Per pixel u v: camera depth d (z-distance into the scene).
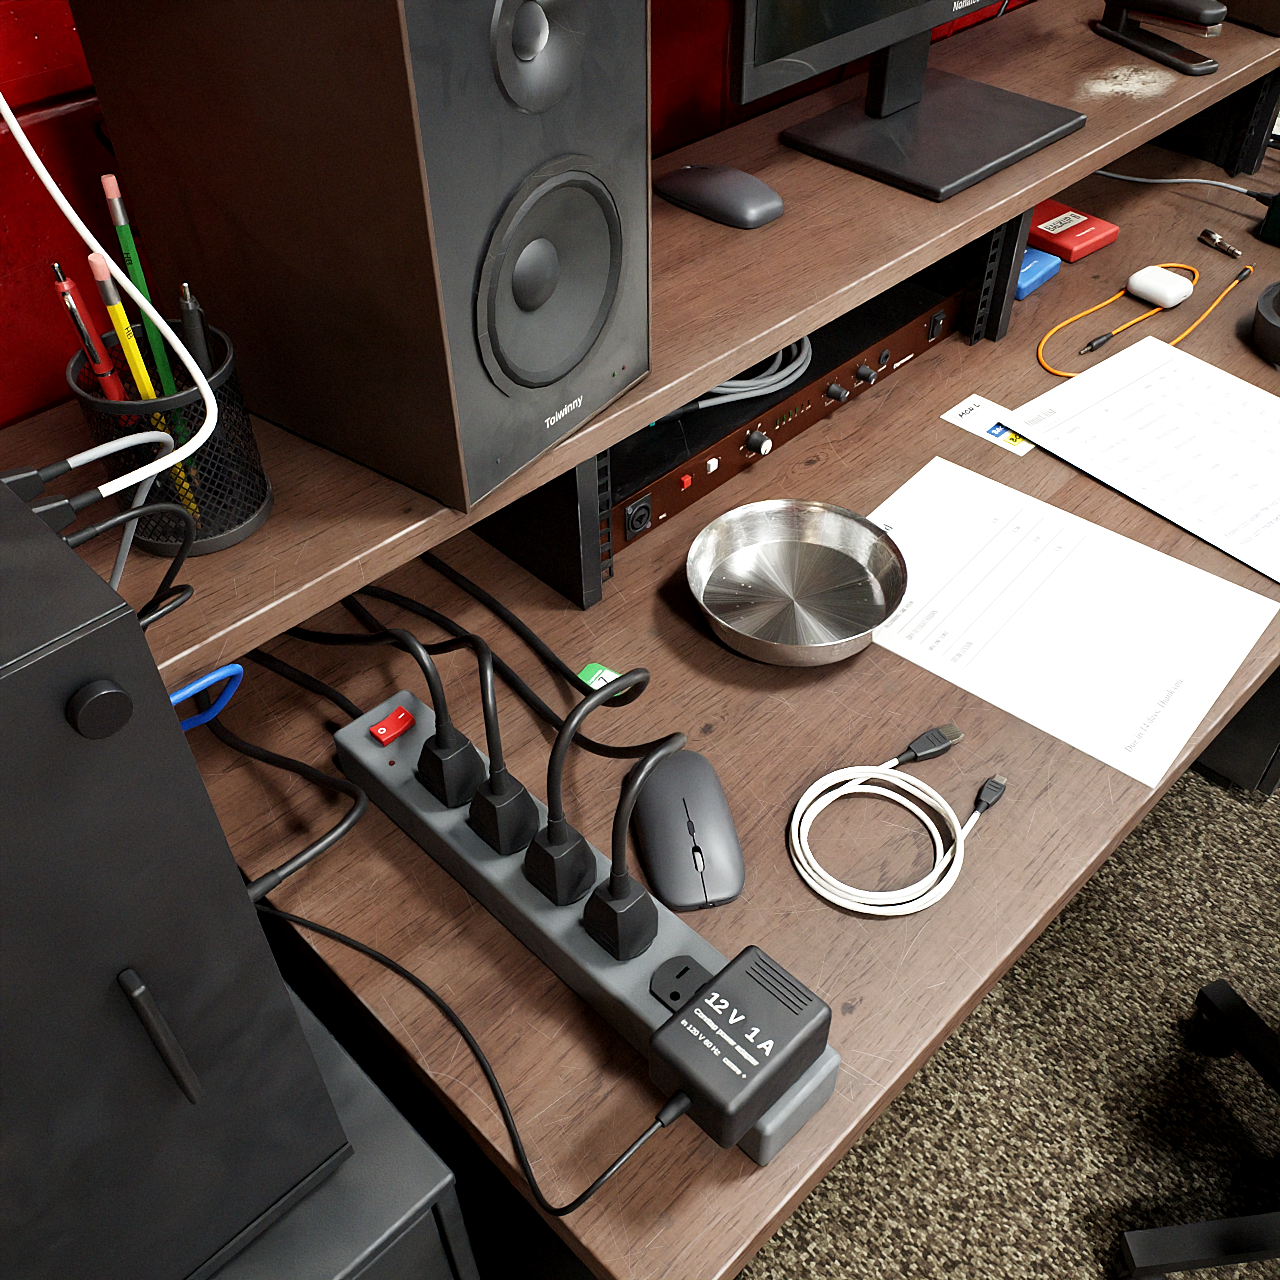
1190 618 0.854
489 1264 0.892
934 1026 0.633
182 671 0.613
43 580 0.348
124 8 0.601
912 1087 1.382
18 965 0.374
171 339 0.526
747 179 0.953
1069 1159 1.323
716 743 0.773
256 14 0.550
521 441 0.699
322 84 0.552
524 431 0.697
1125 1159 1.323
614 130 0.654
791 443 1.009
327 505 0.694
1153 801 0.759
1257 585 0.880
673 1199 0.571
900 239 0.930
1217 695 0.801
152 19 0.594
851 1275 1.239
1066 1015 1.446
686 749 0.770
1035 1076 1.391
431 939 0.671
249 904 0.438
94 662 0.339
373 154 0.559
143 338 0.655
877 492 0.961
